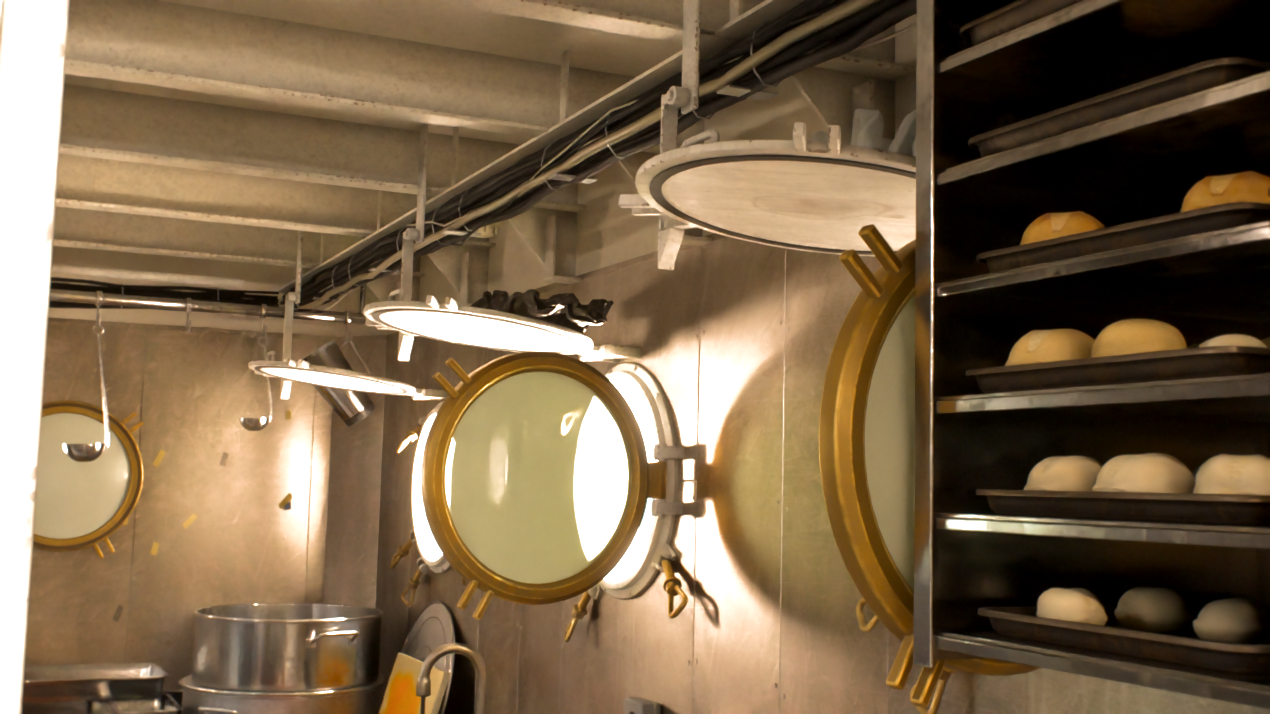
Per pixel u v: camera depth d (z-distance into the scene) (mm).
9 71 271
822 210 1693
